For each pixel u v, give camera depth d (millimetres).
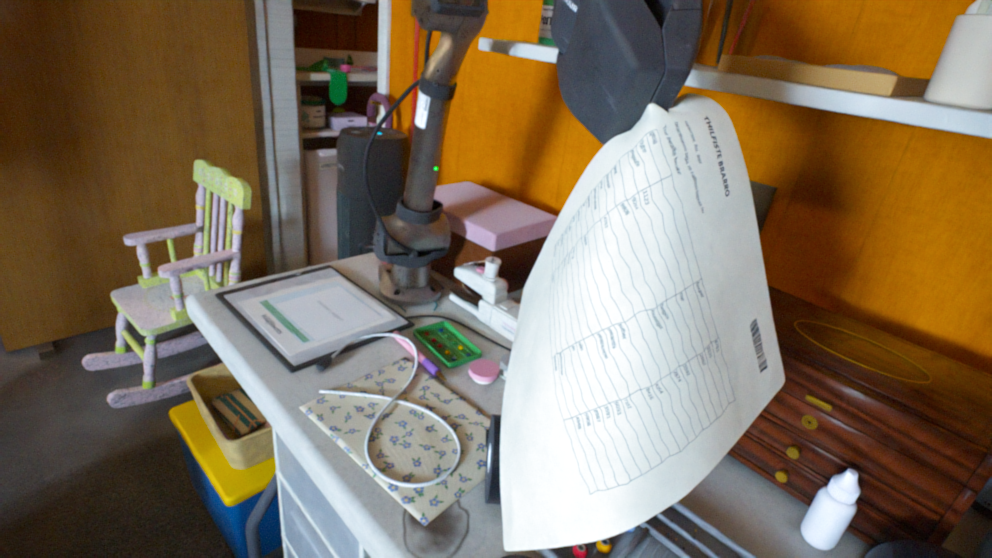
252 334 738
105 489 1331
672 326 294
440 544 476
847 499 488
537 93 1002
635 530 507
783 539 522
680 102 303
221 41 1822
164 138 1816
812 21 662
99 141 1694
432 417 624
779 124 715
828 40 654
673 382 296
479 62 1094
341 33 2534
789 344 555
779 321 601
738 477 592
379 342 754
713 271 304
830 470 529
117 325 1671
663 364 294
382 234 811
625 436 293
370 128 1167
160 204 1887
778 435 561
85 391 1635
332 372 681
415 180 768
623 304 293
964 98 447
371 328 773
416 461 559
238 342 717
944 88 456
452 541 480
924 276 639
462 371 714
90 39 1583
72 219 1724
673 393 297
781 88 510
